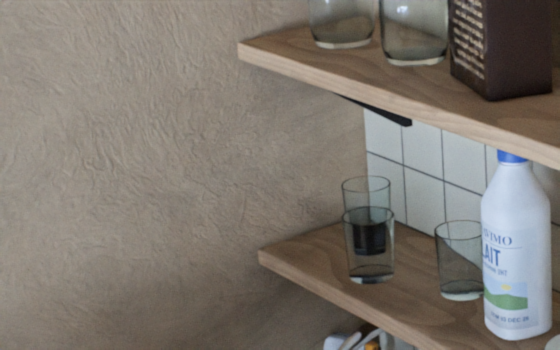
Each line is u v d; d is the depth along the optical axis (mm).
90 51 1925
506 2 1699
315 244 2175
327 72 1888
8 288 1936
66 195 1956
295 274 2097
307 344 2296
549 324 1863
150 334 2101
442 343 1847
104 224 2005
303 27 2135
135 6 1950
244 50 2040
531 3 1712
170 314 2114
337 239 2191
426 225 2194
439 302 1965
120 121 1980
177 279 2106
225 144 2100
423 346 1880
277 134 2155
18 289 1946
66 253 1979
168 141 2037
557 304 1947
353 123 2242
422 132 2138
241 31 2068
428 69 1883
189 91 2038
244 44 2039
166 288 2098
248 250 2175
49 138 1919
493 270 1825
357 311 1987
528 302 1830
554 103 1722
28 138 1900
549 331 1870
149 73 1990
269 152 2154
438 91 1786
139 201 2032
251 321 2213
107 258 2022
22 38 1859
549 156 1579
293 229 2220
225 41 2055
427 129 2126
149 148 2020
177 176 2061
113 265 2031
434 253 2128
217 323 2173
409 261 2102
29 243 1939
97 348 2049
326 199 2246
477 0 1713
